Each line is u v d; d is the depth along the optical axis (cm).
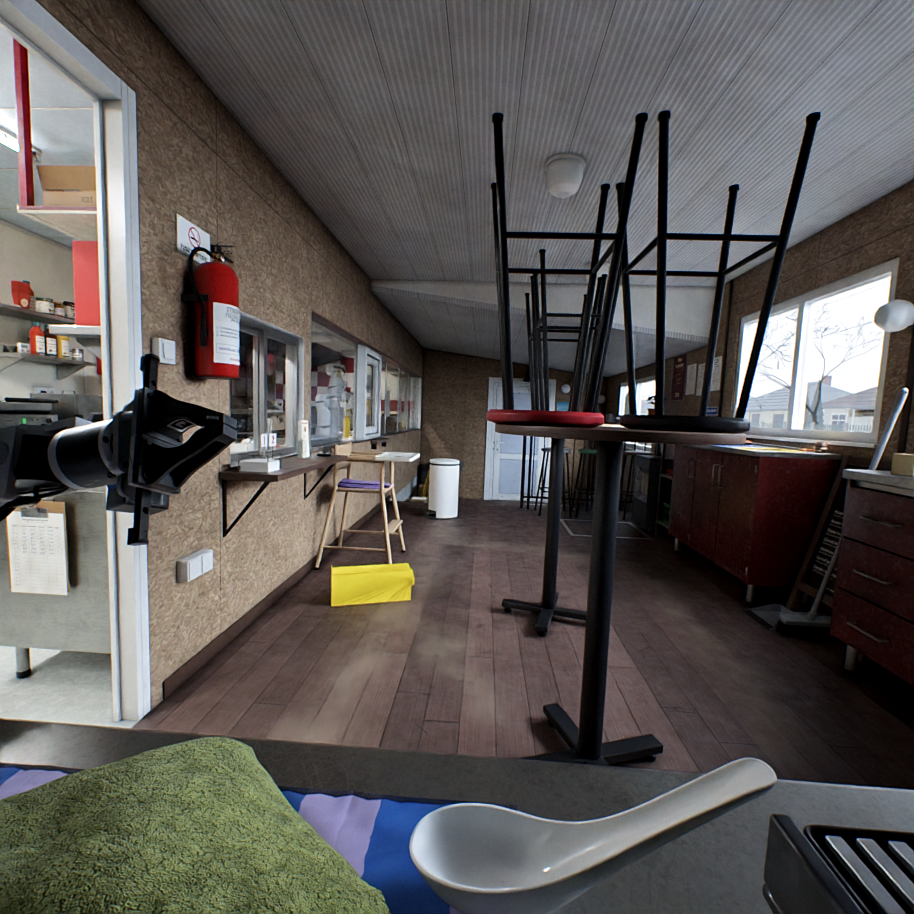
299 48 161.1
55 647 173.9
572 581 311.7
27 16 111.6
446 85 176.5
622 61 161.5
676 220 286.7
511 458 819.6
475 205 276.5
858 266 262.2
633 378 142.4
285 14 147.4
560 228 305.3
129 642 156.6
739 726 168.1
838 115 185.2
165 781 19.5
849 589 200.7
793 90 172.4
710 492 322.4
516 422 123.0
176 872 15.0
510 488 826.0
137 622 156.5
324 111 194.6
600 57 160.1
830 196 250.0
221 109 191.3
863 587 193.4
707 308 423.8
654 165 226.2
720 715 174.0
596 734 139.8
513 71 168.1
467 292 435.4
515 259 368.7
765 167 224.3
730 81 169.0
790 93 174.0
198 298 167.3
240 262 210.8
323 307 318.1
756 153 213.1
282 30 153.7
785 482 267.3
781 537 270.2
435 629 234.9
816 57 156.6
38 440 41.8
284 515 269.6
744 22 144.1
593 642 137.6
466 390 813.5
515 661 207.0
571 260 366.1
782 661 215.8
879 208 249.6
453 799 23.5
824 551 254.9
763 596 297.4
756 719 172.5
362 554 353.4
